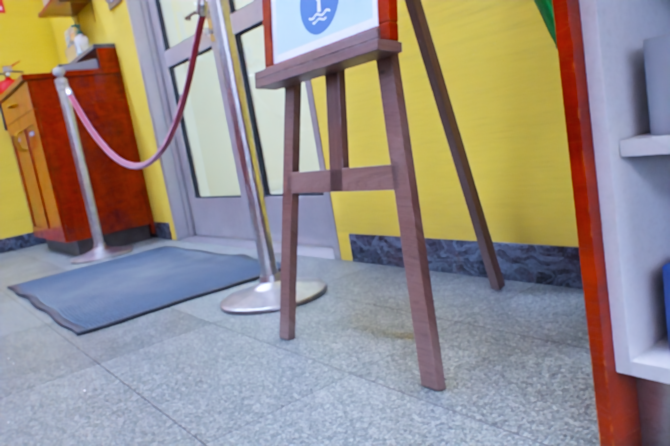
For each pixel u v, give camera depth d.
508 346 1.114
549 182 1.373
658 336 0.713
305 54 1.108
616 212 0.649
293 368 1.185
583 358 1.012
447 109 1.317
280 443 0.902
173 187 3.245
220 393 1.125
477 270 1.601
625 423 0.707
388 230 1.862
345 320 1.426
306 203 2.364
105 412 1.128
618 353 0.684
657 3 0.692
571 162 0.653
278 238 2.602
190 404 1.099
